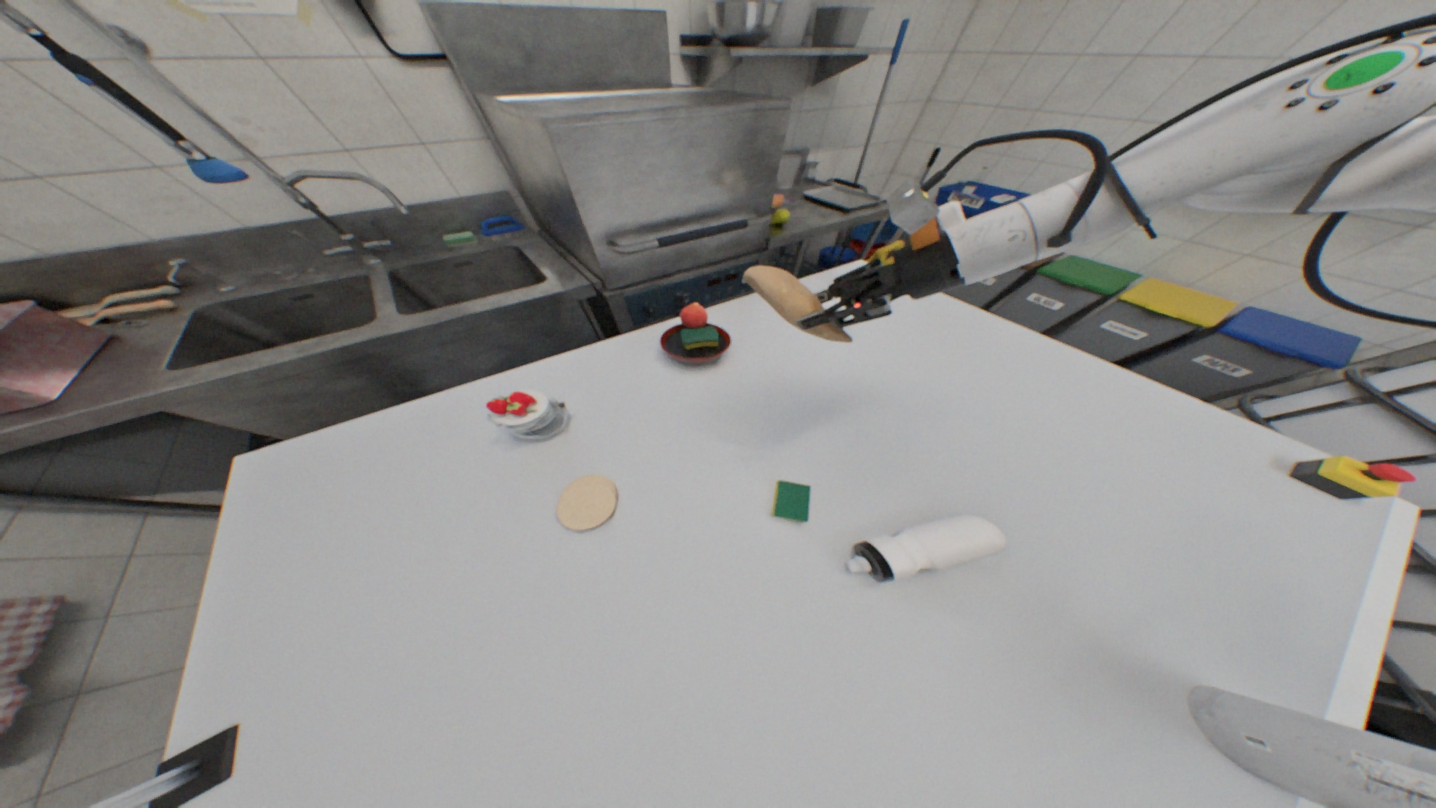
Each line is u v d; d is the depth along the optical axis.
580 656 0.403
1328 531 0.510
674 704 0.374
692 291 1.132
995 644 0.413
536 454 0.600
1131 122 1.287
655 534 0.503
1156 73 1.188
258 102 0.750
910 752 0.349
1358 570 0.472
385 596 0.446
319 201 0.929
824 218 1.316
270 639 0.413
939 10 1.354
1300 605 0.443
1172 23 1.113
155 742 0.697
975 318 0.902
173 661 0.786
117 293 0.876
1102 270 1.486
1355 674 0.396
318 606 0.437
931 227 0.276
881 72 1.458
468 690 0.381
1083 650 0.409
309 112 0.796
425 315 0.840
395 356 0.830
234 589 0.451
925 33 1.407
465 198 1.079
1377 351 1.171
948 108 1.677
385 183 0.966
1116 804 0.326
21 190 0.698
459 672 0.392
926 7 1.318
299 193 0.837
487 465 0.584
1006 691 0.383
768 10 0.898
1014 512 0.529
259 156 0.813
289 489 0.551
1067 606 0.441
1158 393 0.711
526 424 0.538
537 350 1.057
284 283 0.948
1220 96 0.179
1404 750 0.270
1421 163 0.164
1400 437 0.800
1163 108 1.217
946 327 0.873
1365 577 0.466
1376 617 0.436
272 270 0.991
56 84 0.627
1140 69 1.207
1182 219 1.326
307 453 0.599
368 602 0.441
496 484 0.559
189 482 1.036
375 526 0.510
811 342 0.827
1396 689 0.747
